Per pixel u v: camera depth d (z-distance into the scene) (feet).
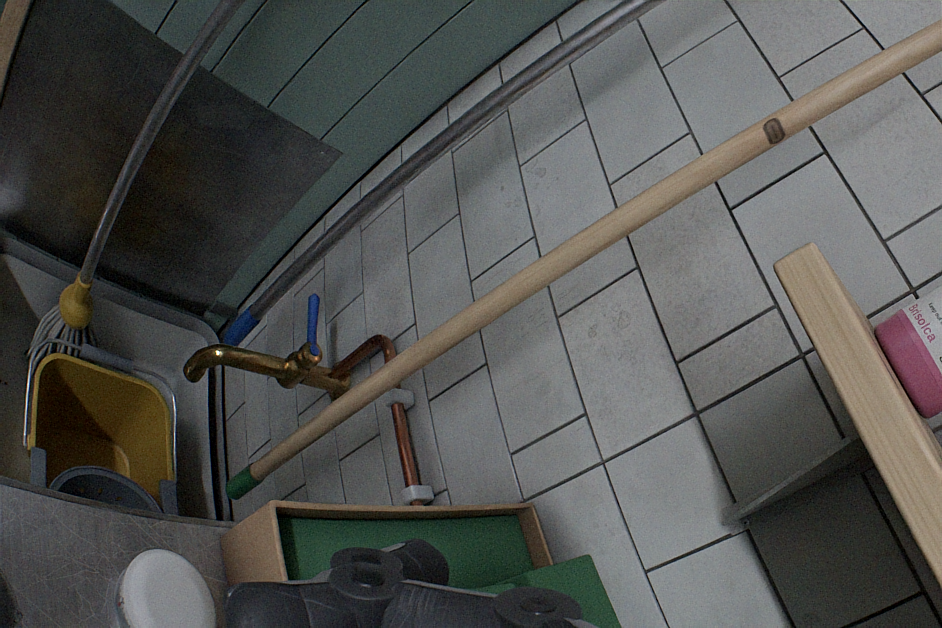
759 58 1.814
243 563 0.680
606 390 1.551
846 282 1.461
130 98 1.285
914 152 1.533
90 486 1.095
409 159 1.758
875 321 1.402
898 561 1.176
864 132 1.601
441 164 2.154
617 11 1.705
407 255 2.035
